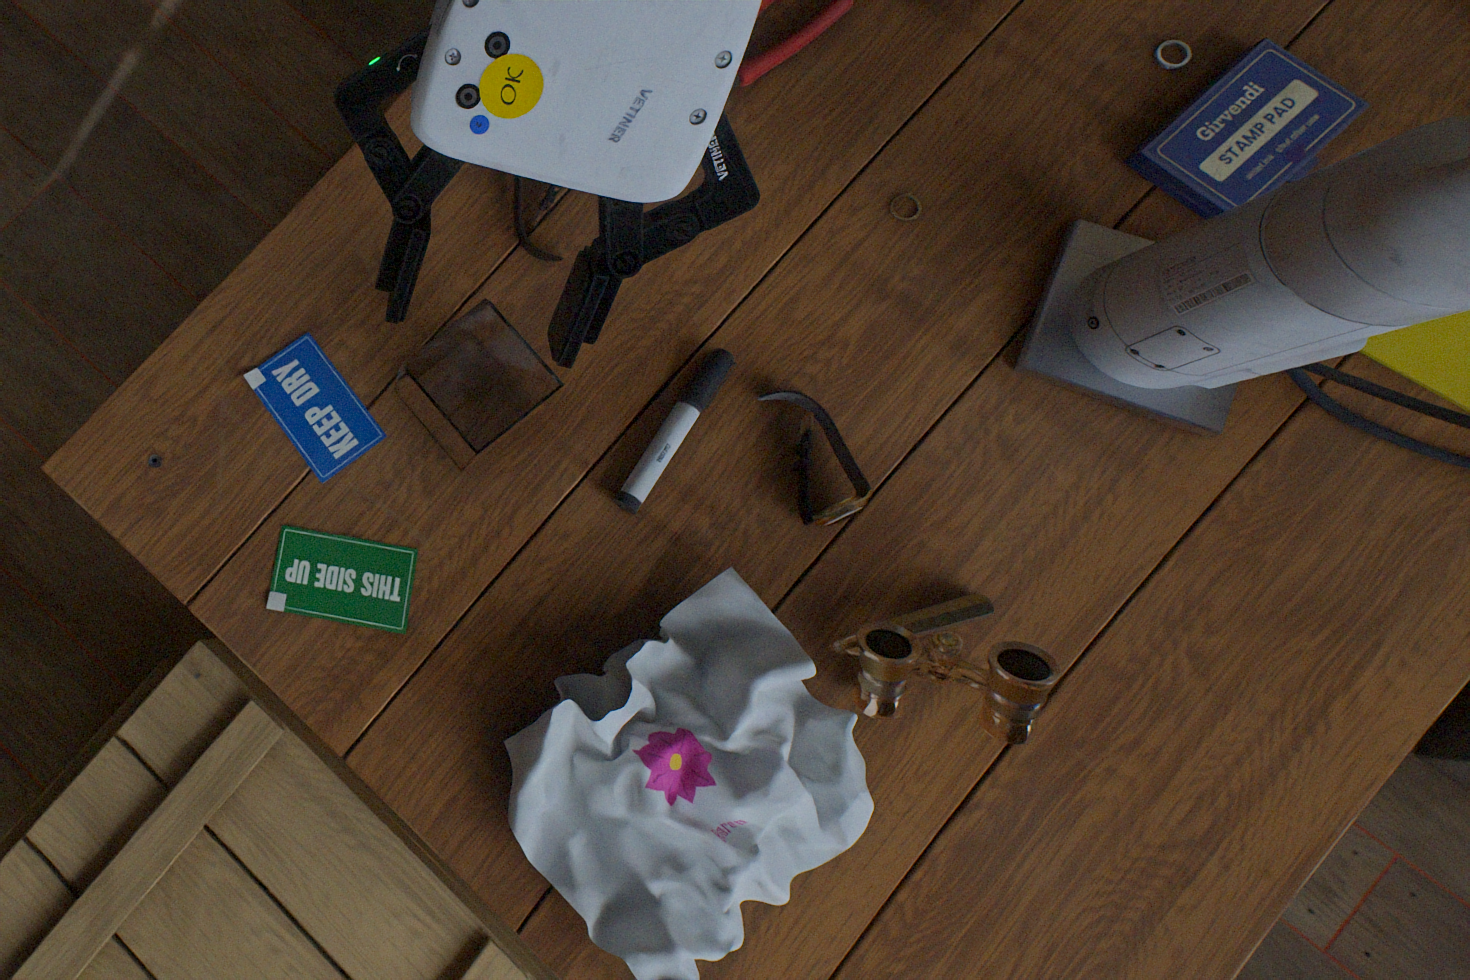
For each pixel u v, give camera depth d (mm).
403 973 1096
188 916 1111
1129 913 689
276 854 1122
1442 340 758
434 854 1289
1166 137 779
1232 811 701
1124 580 731
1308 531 736
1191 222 783
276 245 796
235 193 1664
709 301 779
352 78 370
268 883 1116
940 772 707
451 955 1098
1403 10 811
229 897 1114
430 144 364
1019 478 746
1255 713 713
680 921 664
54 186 1673
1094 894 691
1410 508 738
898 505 744
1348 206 578
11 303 1632
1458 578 729
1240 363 682
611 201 370
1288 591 728
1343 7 813
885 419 757
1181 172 773
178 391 773
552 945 688
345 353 776
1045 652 656
